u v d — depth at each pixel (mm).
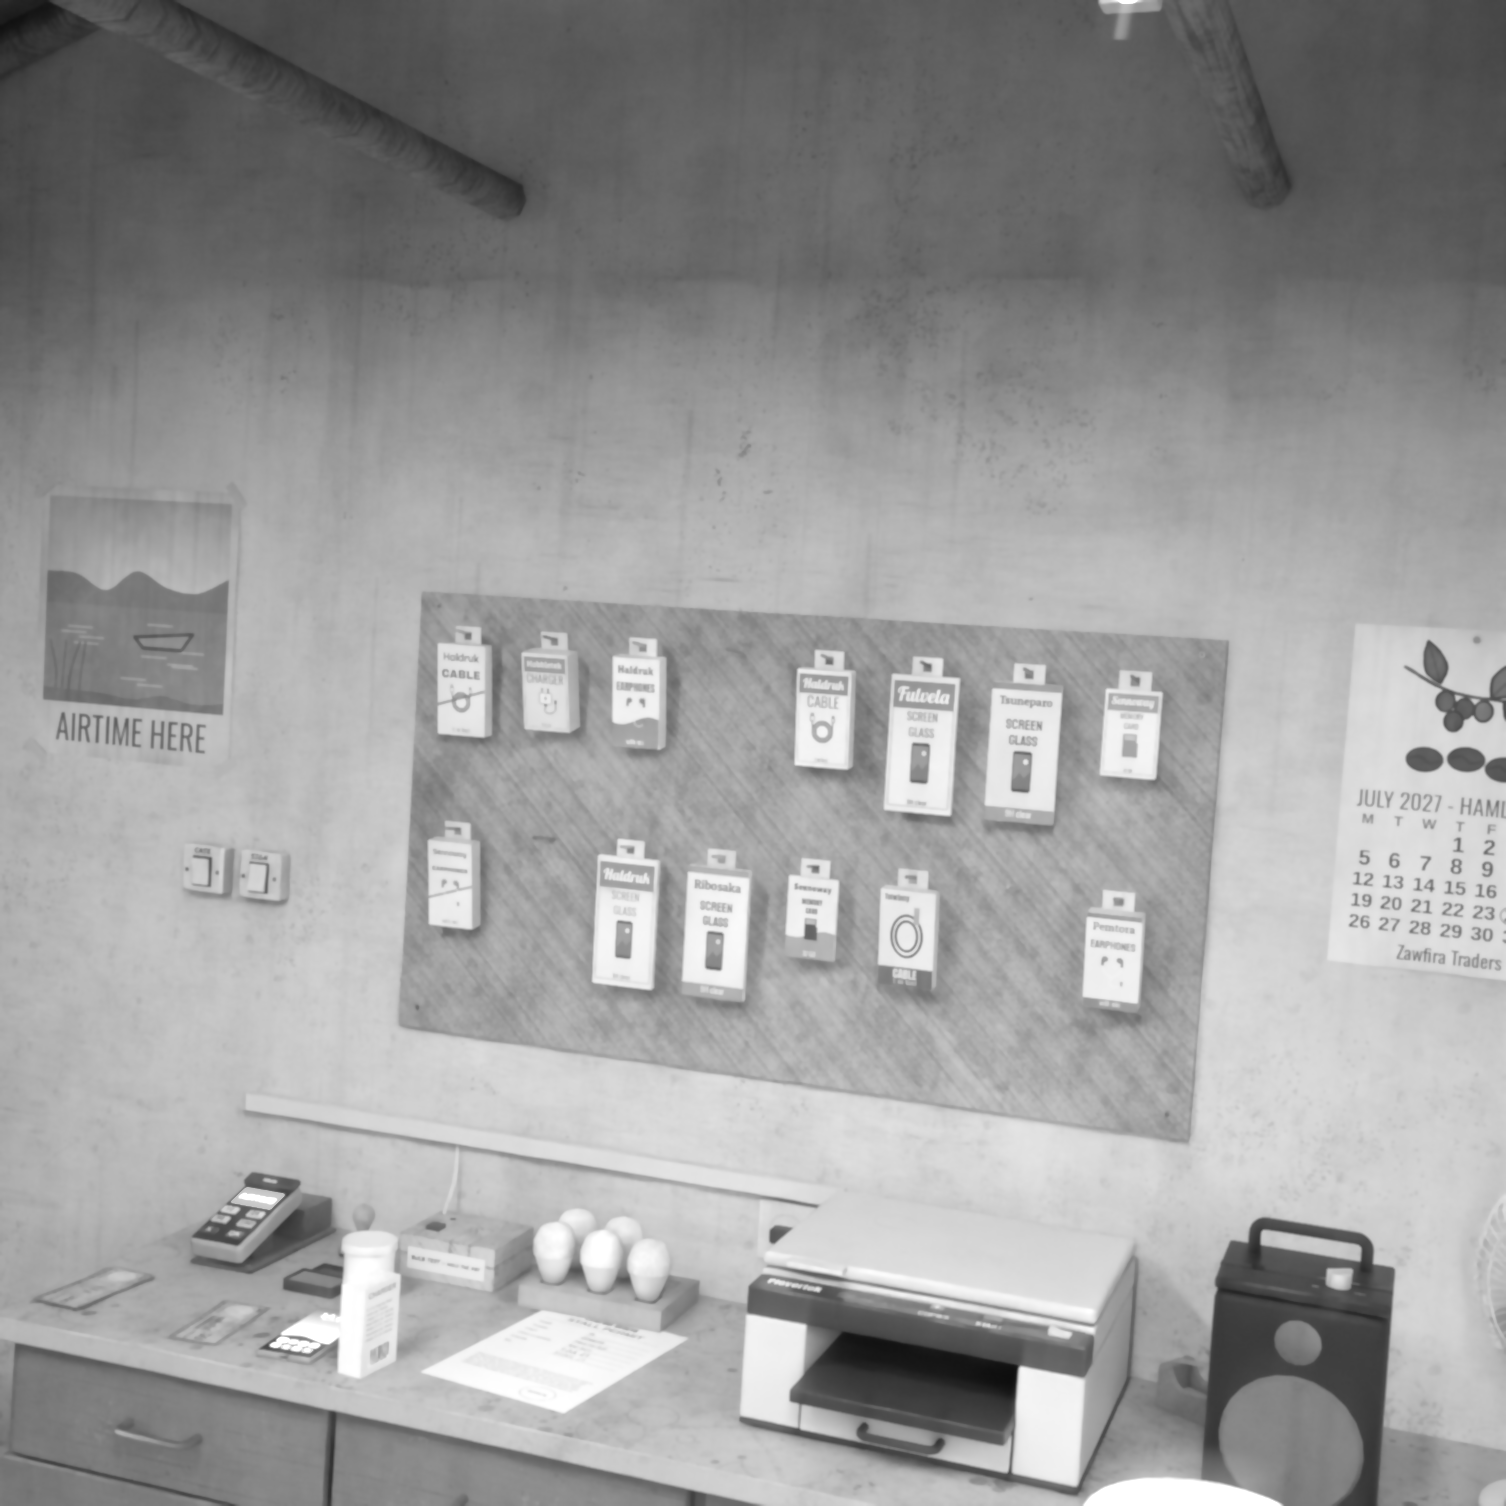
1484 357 2349
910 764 2551
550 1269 2647
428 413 2831
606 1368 2450
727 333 2671
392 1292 2414
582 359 2746
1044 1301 2226
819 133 2615
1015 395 2541
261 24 2896
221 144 2928
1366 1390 2053
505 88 2768
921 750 2545
